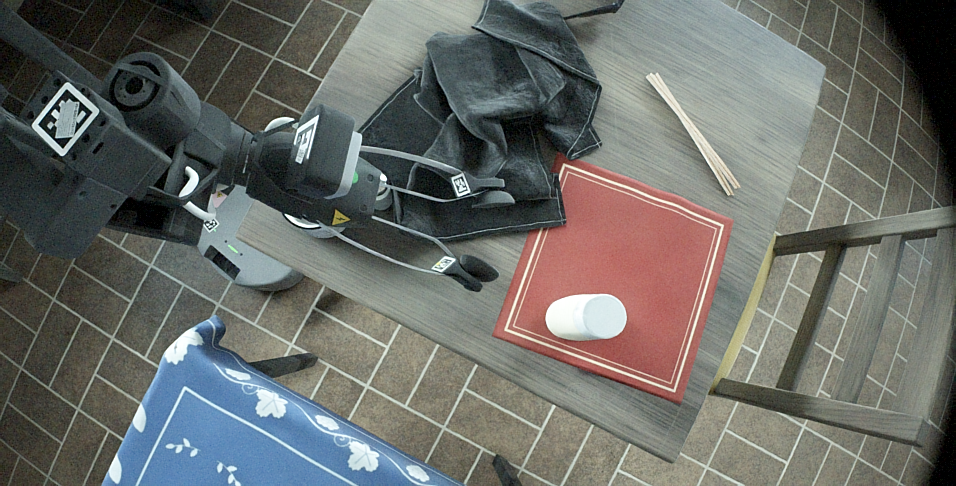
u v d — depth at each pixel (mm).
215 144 289
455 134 672
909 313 1426
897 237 682
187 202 278
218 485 658
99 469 1388
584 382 671
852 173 1469
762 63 714
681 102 707
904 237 674
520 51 685
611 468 1388
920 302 1429
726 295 681
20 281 1437
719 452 1391
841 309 1428
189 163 286
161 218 282
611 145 701
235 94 1491
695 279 683
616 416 666
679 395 668
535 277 683
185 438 663
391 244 688
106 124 213
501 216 688
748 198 694
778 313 1427
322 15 1515
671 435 664
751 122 705
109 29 1517
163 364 670
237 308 1431
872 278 706
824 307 789
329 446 660
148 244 1449
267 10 1518
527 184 674
